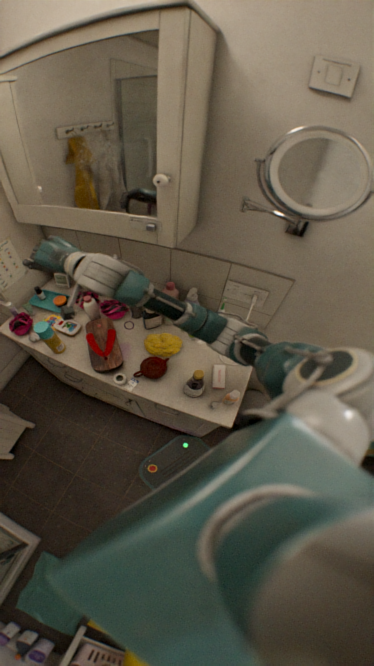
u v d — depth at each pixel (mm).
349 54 160
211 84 314
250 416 205
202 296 913
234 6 137
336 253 560
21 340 847
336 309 714
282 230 576
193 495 106
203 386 695
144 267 895
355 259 546
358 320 707
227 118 379
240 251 688
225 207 584
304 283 688
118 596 58
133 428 1403
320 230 529
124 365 806
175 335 899
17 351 1569
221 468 120
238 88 308
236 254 703
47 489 1075
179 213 506
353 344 807
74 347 842
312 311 767
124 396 1002
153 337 855
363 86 205
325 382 182
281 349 293
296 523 51
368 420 163
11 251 801
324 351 226
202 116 364
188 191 495
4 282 831
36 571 663
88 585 61
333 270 606
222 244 692
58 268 425
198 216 639
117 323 925
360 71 181
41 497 1032
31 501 1001
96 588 60
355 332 756
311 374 201
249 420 209
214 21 175
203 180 538
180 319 466
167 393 746
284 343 329
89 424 1397
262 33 179
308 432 130
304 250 597
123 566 73
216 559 61
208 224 650
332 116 291
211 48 226
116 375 753
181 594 61
